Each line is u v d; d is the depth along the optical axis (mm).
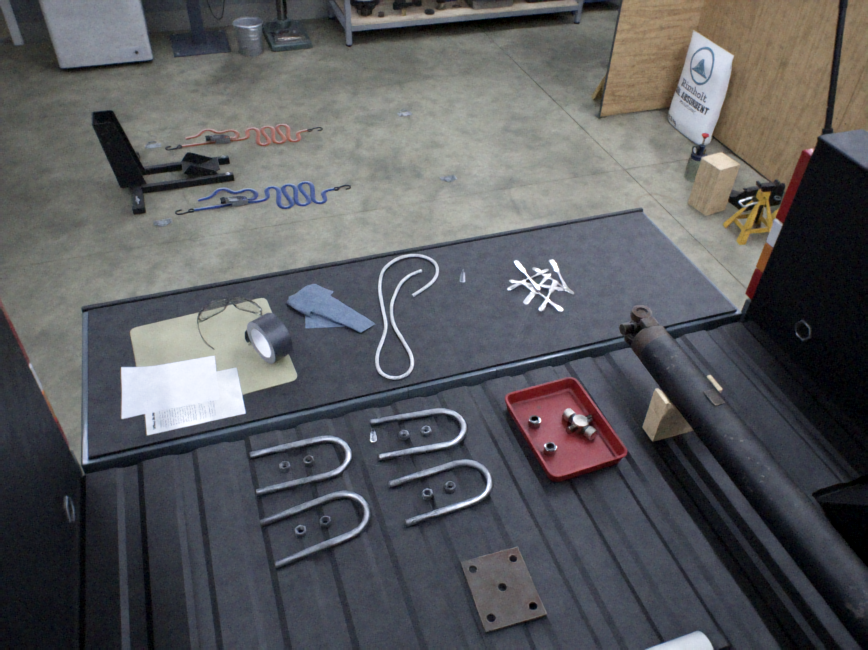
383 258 2083
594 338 1864
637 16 4348
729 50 4311
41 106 4630
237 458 1559
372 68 5220
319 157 4273
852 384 1671
